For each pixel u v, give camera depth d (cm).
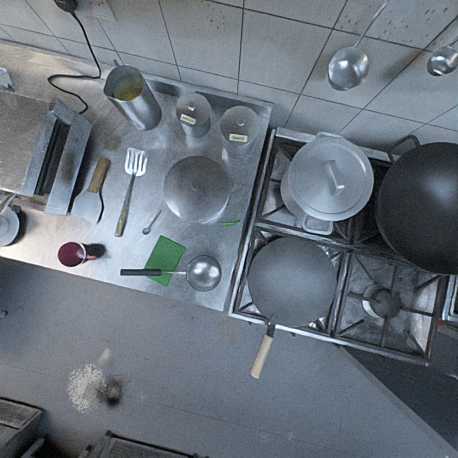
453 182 67.1
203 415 154.8
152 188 73.5
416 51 45.5
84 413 154.9
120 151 74.3
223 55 58.1
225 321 158.7
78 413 154.9
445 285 76.8
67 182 68.4
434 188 69.7
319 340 157.9
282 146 72.4
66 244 66.1
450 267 60.9
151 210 73.0
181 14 49.9
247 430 154.2
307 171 59.4
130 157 74.2
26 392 155.8
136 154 72.5
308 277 69.3
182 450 153.4
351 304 74.6
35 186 60.2
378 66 50.7
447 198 68.9
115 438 149.9
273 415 154.8
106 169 73.5
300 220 76.3
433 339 68.5
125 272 62.5
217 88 71.4
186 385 156.0
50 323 158.7
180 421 154.6
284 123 81.3
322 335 68.6
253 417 154.7
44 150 60.2
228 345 157.7
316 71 56.0
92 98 75.4
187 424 154.4
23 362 157.1
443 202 69.5
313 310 68.7
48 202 63.3
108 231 72.6
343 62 49.4
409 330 74.0
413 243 68.8
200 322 158.7
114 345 157.8
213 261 70.8
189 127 67.8
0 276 160.8
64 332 158.3
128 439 153.8
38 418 149.9
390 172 65.6
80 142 69.7
